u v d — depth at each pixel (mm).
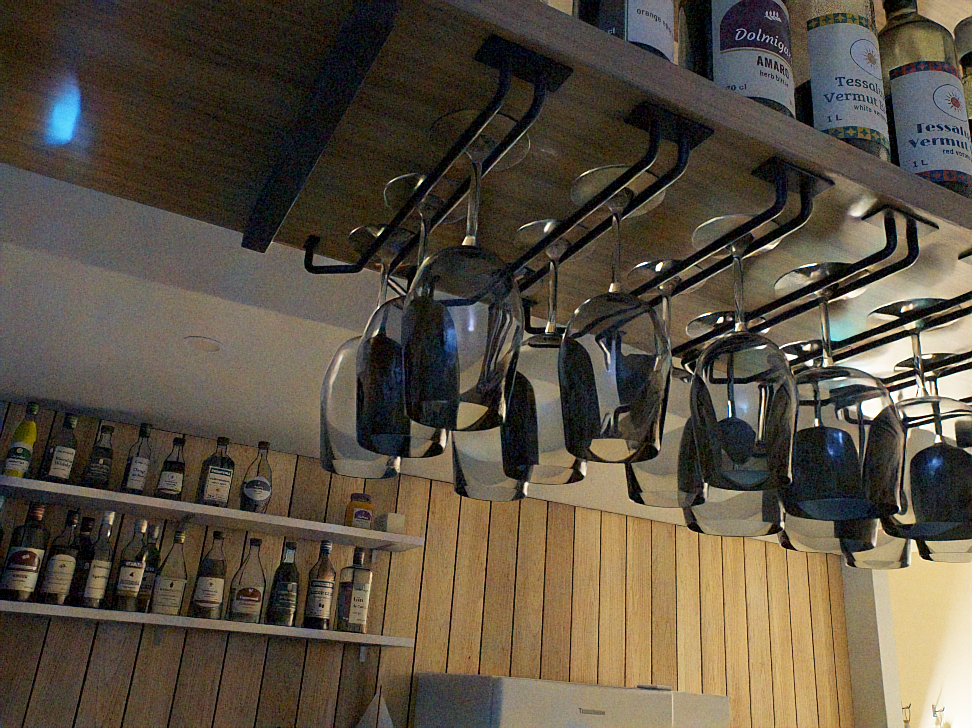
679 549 3418
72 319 1811
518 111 576
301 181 638
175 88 581
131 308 1730
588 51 529
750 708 3352
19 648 2291
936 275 748
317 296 1747
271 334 1808
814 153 608
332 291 1766
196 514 2420
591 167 631
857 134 687
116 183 703
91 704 2330
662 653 3234
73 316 1794
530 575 3070
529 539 3111
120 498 2309
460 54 528
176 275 1623
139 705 2381
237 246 1697
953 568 4155
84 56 557
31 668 2291
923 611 3968
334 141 624
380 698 2694
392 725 2605
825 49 723
